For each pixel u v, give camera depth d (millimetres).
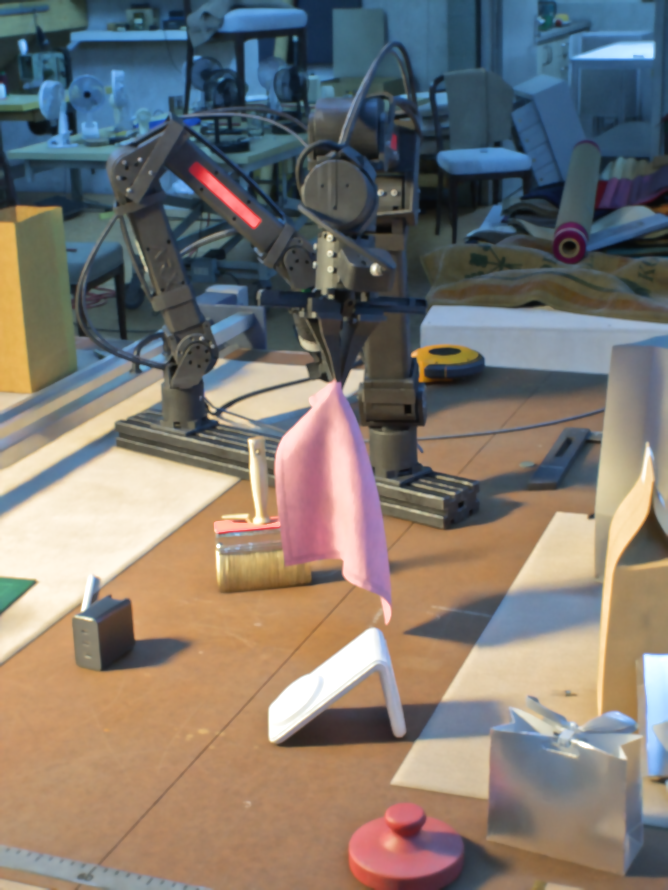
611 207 4531
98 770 1350
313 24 9547
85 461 2163
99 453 2195
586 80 11781
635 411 1627
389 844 1182
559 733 1208
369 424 1912
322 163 1418
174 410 2134
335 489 1539
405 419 1883
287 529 1554
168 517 1942
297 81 6555
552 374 2518
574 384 2458
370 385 1853
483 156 8108
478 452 2152
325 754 1363
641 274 3802
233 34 6994
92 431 2289
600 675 1386
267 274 6808
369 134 1467
